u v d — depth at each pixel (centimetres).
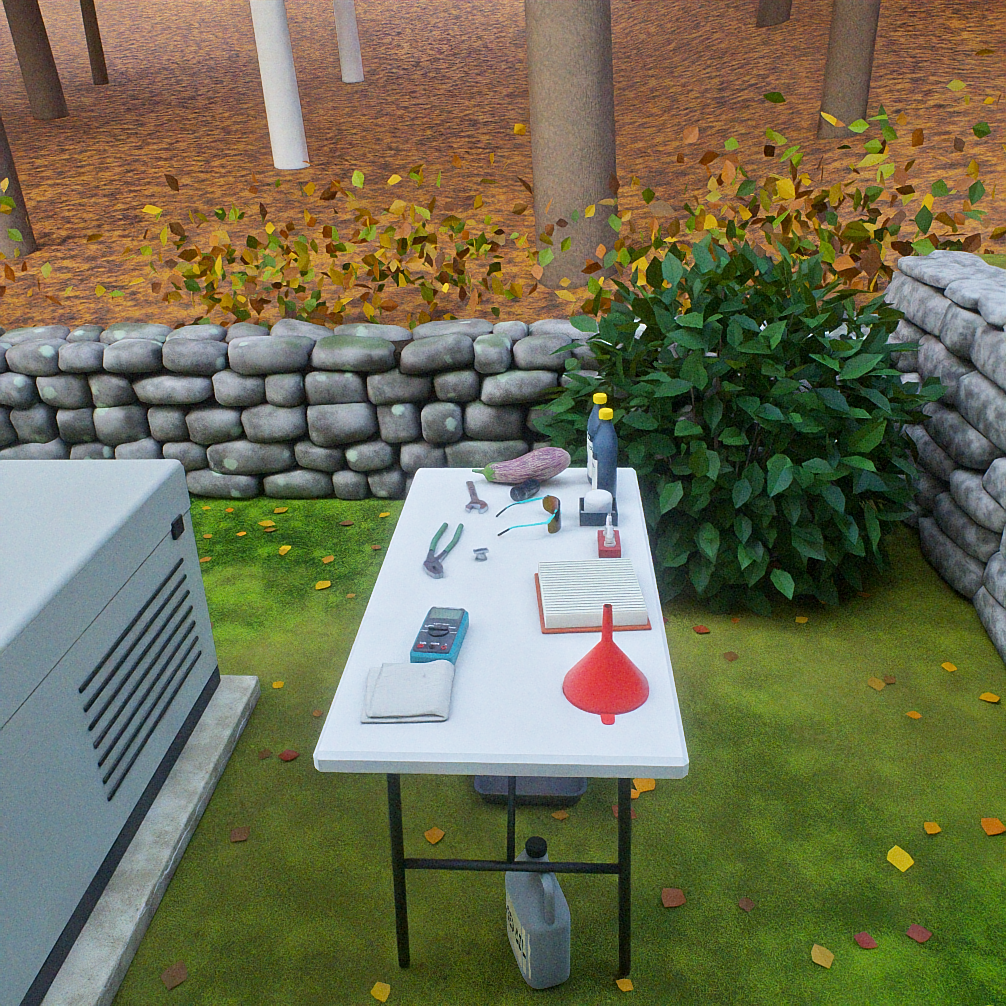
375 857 229.6
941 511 341.9
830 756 258.4
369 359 395.5
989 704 277.3
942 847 227.5
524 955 193.0
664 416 362.9
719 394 300.9
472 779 254.0
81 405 413.6
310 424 410.3
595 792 248.1
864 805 241.0
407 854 230.2
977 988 192.7
